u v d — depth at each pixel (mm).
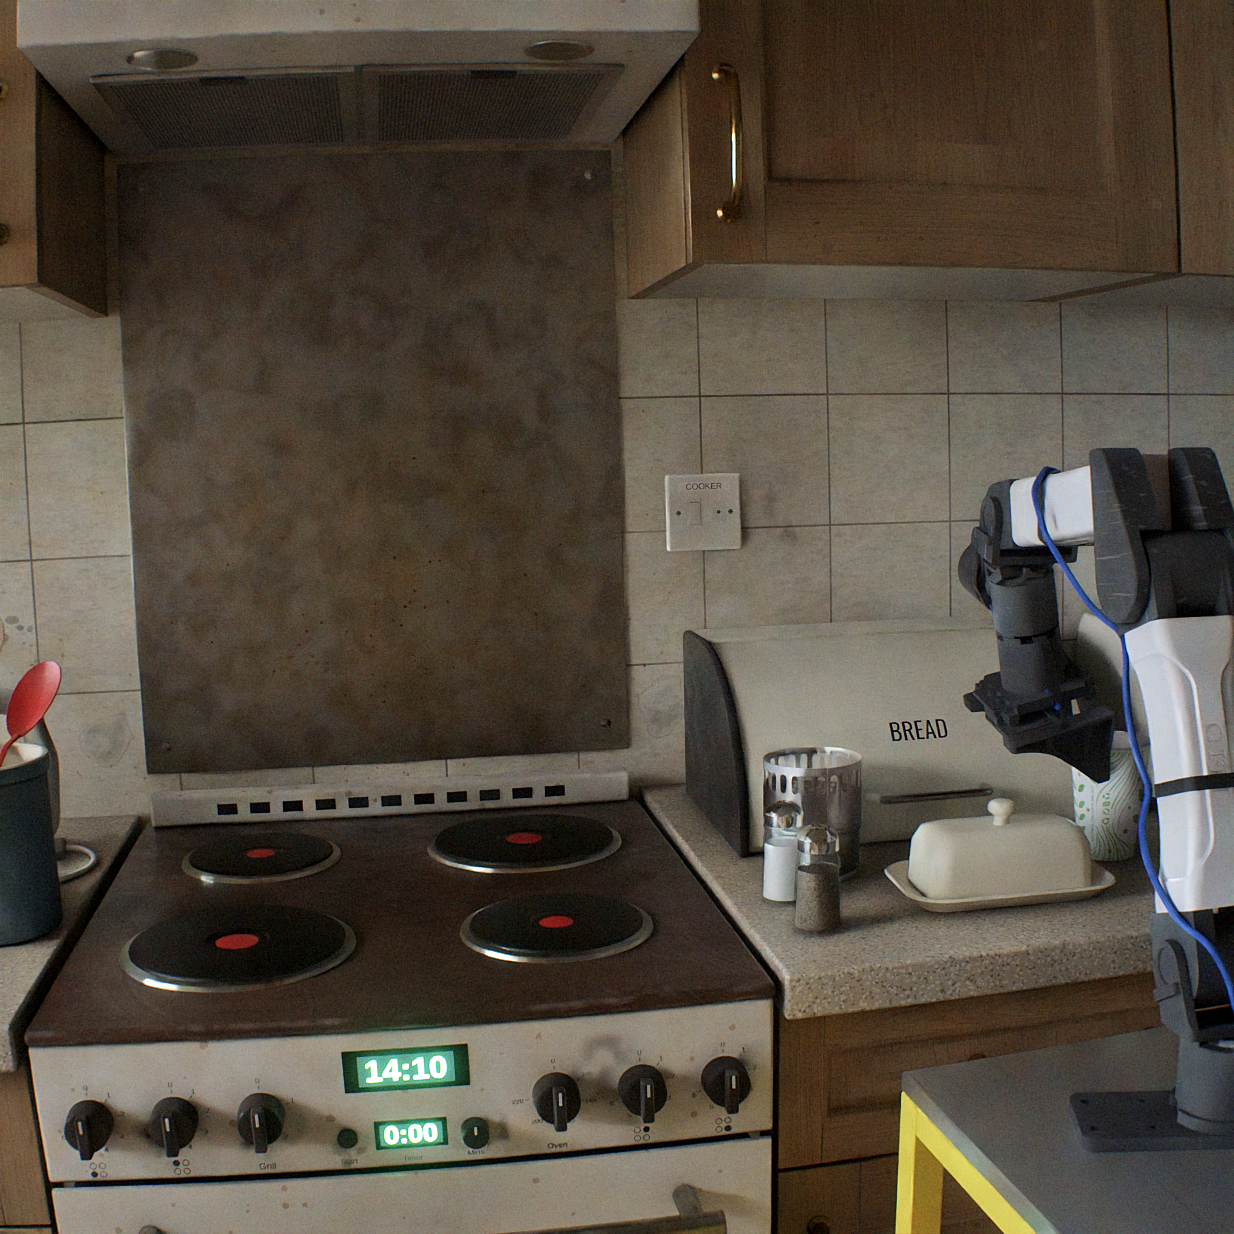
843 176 1263
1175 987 862
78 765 1524
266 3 1045
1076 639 1576
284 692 1547
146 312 1474
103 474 1491
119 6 1027
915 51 1253
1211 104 1304
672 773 1632
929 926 1118
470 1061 1003
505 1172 1012
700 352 1579
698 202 1238
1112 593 942
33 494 1481
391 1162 1004
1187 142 1305
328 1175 1009
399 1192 1001
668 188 1312
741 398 1593
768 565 1621
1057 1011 1108
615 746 1614
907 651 1450
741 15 1223
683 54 1223
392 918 1200
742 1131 1045
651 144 1379
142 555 1505
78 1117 934
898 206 1267
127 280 1466
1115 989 1115
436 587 1560
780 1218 1092
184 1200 976
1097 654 1514
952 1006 1092
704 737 1467
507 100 1290
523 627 1581
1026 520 1126
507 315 1536
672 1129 1035
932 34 1253
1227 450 1699
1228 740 893
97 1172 970
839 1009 1040
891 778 1354
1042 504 1102
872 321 1606
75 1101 961
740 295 1544
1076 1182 827
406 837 1455
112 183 1454
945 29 1255
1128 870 1229
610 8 1088
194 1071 972
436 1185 1005
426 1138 1005
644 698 1616
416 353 1526
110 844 1415
